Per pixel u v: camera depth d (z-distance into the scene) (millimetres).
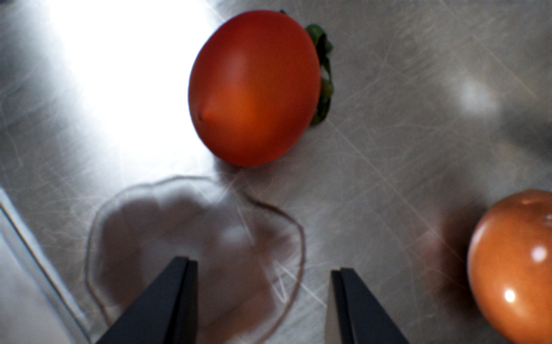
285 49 200
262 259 252
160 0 260
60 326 226
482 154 266
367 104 263
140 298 84
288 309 250
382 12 269
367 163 261
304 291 252
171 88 257
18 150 248
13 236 236
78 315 243
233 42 195
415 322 255
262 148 202
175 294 86
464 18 272
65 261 245
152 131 254
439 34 270
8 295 225
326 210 257
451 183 263
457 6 272
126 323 78
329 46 255
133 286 246
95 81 254
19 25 254
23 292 226
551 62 273
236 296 249
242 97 191
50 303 228
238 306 249
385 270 256
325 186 258
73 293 244
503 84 270
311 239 255
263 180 256
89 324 243
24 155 248
